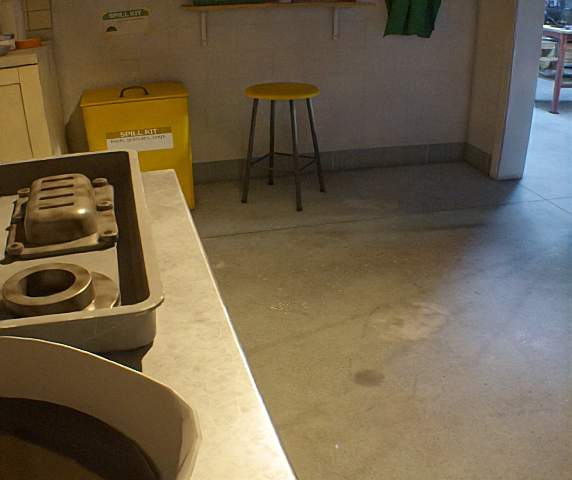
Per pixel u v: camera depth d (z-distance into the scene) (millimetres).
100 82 2536
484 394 1490
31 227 499
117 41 2454
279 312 1873
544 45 6348
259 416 323
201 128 2791
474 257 2205
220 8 2260
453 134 3175
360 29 2718
